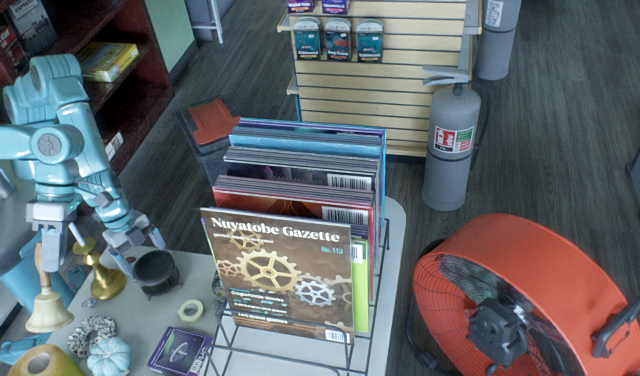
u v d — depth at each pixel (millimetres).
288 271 767
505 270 1396
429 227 2481
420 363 2005
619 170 2631
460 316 1938
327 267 739
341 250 708
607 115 2941
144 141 3168
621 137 2802
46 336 1938
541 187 2597
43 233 925
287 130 847
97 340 1161
